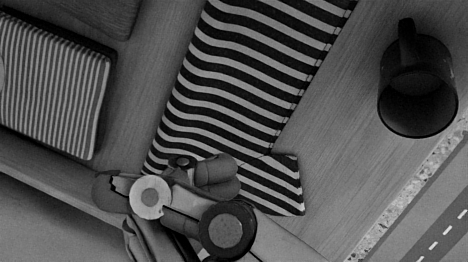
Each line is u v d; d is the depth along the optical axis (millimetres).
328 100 716
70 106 775
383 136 724
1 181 930
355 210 800
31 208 911
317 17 651
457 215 1836
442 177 1773
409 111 646
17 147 860
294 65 691
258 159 784
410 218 1889
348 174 769
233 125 762
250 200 825
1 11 739
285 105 726
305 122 742
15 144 863
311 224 834
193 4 692
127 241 276
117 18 694
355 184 775
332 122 732
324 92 711
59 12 747
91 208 827
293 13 655
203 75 712
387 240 1965
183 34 718
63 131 801
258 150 776
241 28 679
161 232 240
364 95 700
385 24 645
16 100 792
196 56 698
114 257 899
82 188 846
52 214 918
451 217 1846
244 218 215
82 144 805
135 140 833
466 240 1880
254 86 721
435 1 617
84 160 881
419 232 1911
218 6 654
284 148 773
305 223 836
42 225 895
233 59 705
